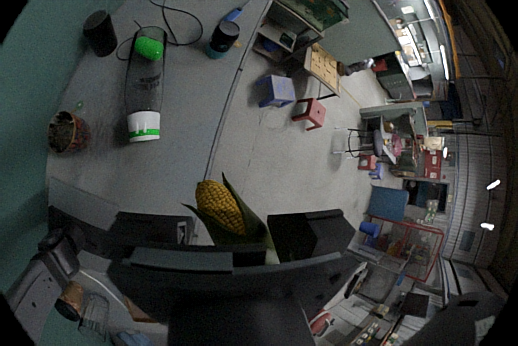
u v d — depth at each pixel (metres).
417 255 2.717
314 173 2.005
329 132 2.106
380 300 1.249
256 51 1.475
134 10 0.208
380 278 1.407
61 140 0.161
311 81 1.885
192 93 0.334
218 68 0.356
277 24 1.213
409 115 1.774
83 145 0.196
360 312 1.153
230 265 0.050
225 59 0.361
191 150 0.348
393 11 1.395
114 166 0.264
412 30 1.430
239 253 0.057
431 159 3.872
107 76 0.226
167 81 0.302
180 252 0.052
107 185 0.257
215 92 0.360
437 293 1.031
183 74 0.317
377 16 0.710
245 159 1.529
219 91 0.365
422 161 4.237
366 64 1.695
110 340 0.285
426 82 2.591
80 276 0.193
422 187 4.989
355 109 2.472
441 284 1.252
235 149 1.473
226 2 0.330
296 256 0.091
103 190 0.252
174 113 0.321
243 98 1.463
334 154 2.194
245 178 1.545
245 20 0.370
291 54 1.341
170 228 0.092
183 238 0.117
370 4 0.628
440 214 3.212
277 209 1.763
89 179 0.232
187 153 0.344
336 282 0.053
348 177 2.447
